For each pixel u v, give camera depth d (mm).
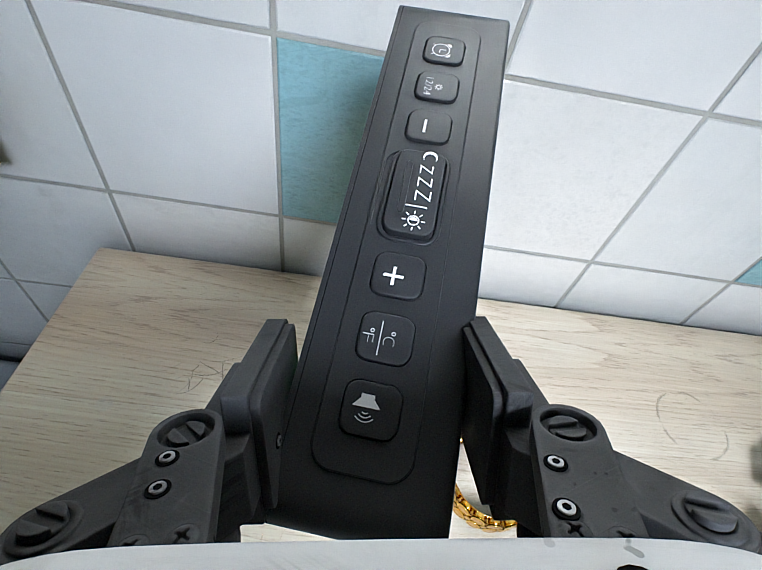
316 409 100
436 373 104
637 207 352
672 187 335
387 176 127
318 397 101
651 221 362
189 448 68
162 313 366
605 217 361
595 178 331
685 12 243
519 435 79
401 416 99
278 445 93
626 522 54
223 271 406
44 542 58
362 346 105
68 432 294
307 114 301
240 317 376
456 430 99
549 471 63
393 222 117
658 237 376
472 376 98
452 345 107
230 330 366
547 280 426
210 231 395
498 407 81
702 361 427
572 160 320
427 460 96
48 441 288
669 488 66
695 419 381
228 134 316
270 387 88
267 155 329
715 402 397
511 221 369
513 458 76
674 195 341
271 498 88
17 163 345
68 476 277
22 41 272
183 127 313
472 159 130
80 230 401
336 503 92
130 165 342
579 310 461
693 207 349
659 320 468
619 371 403
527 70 271
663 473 69
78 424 298
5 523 256
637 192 340
